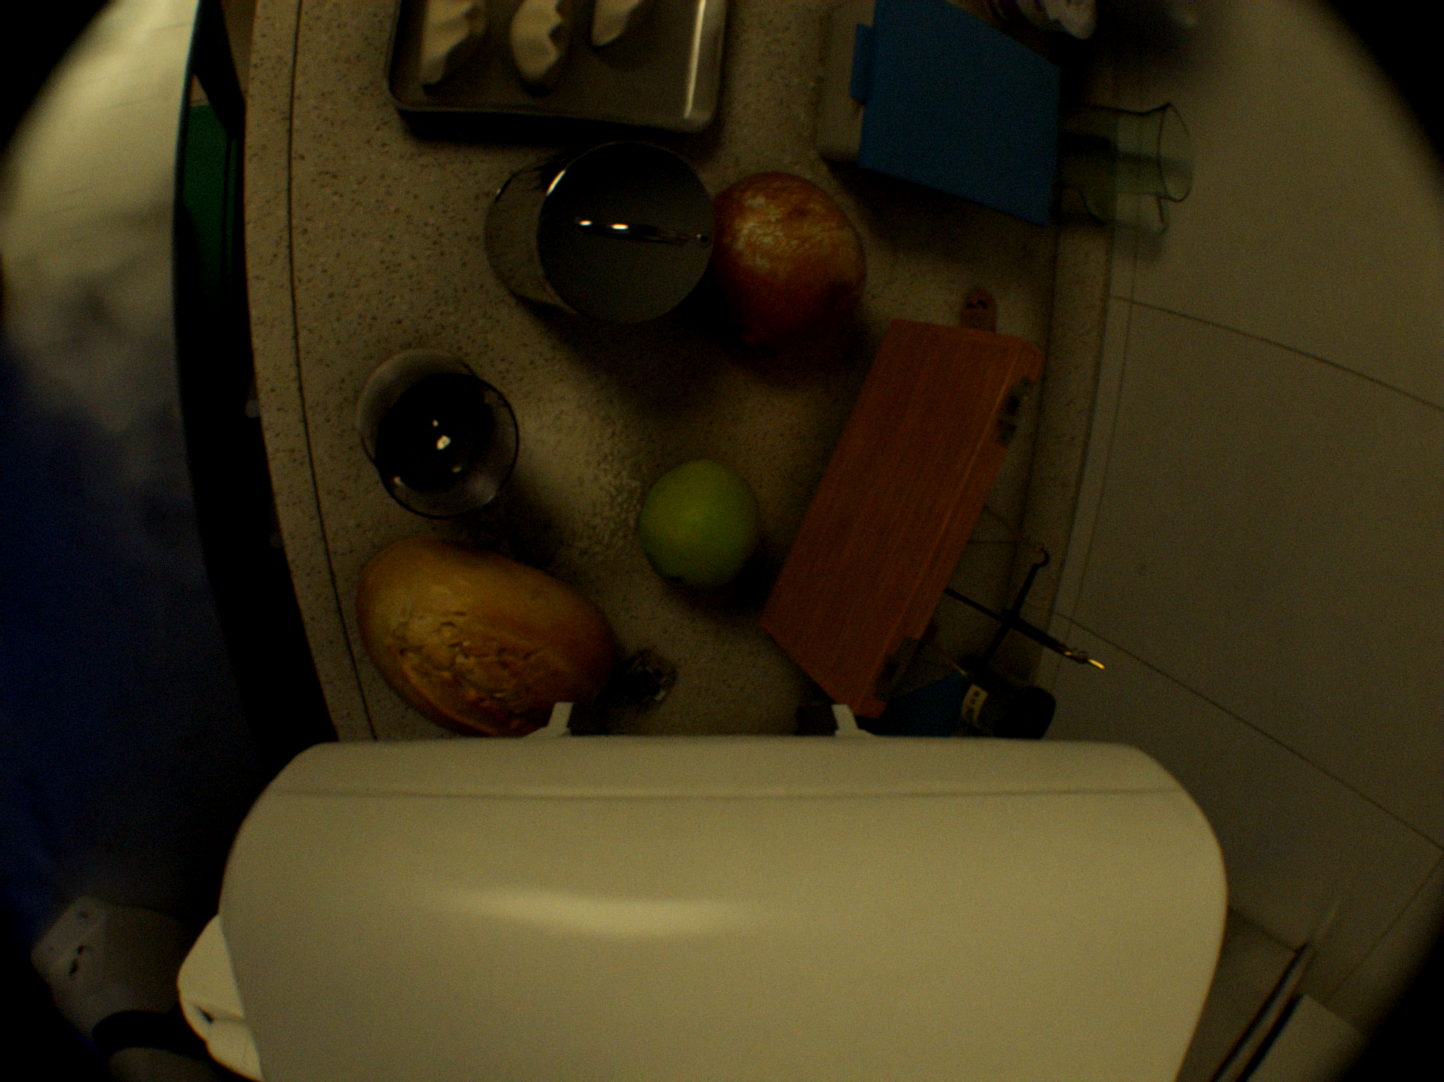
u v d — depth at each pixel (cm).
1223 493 49.1
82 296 28.1
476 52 28.1
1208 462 49.8
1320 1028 35.5
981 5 41.6
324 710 121.9
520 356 36.4
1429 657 34.0
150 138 26.8
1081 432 58.3
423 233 31.1
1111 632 61.4
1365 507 38.1
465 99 28.8
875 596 40.6
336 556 34.8
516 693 34.2
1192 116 41.3
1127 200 49.4
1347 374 37.2
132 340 31.2
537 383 37.5
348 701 38.0
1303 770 44.8
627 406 40.8
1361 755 39.8
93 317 29.1
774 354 41.1
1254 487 46.5
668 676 49.4
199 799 43.0
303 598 34.5
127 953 37.0
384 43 25.7
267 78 23.4
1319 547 42.2
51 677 33.5
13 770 32.5
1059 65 47.8
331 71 25.0
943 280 49.8
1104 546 60.6
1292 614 45.1
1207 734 53.5
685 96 34.4
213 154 63.1
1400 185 28.2
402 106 26.1
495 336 35.2
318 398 31.4
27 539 30.3
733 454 45.9
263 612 90.7
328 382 31.4
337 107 26.0
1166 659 56.6
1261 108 35.8
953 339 40.5
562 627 35.4
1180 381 50.4
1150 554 56.5
